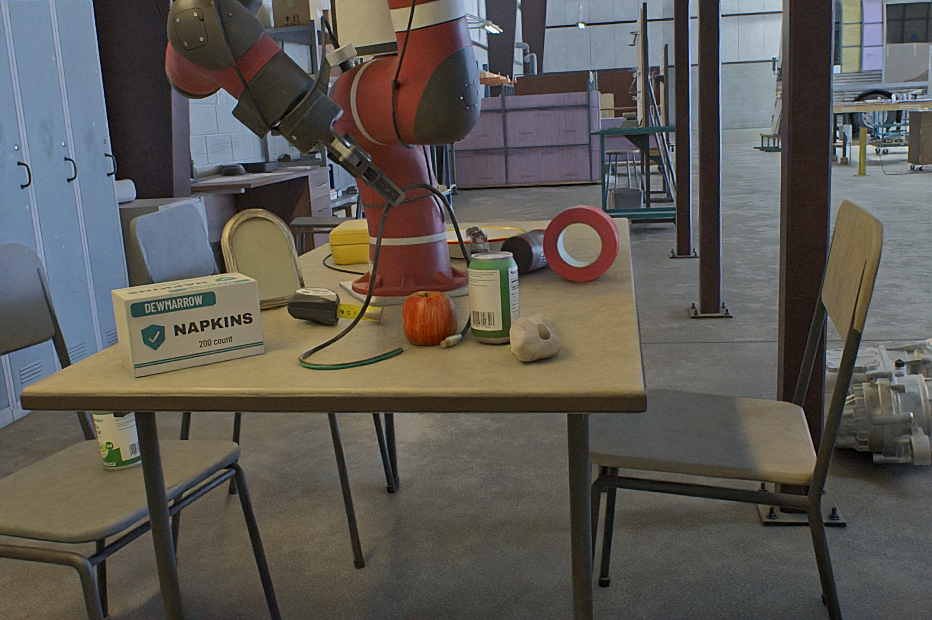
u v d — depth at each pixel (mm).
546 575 2015
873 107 13266
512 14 18891
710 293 4351
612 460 1458
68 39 3692
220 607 1953
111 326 3983
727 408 1690
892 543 2057
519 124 12234
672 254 6151
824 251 2069
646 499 2376
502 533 2231
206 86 1121
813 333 1686
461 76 1260
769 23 32224
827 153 2021
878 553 2016
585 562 1146
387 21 1441
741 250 6229
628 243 1959
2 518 1367
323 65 1031
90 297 3827
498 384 991
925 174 11187
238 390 1034
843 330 1381
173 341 1116
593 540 1489
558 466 2633
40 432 3191
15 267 1651
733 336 3968
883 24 21105
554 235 1546
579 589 1155
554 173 12332
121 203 4361
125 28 4602
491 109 12208
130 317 1084
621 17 33056
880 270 5254
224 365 1135
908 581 1890
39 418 3354
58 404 1075
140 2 4559
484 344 1166
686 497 2373
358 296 1490
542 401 971
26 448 3031
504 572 2039
